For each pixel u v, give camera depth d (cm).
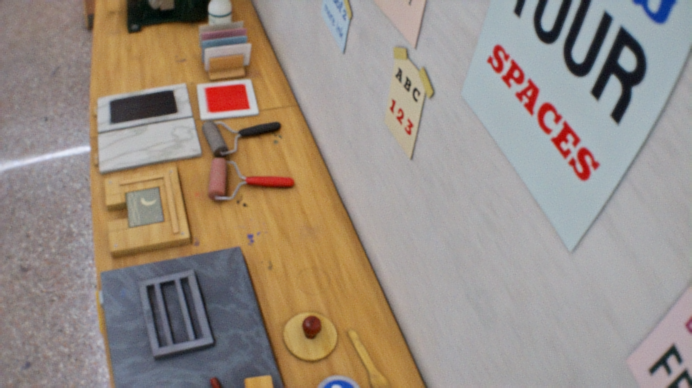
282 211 119.9
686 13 32.3
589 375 52.8
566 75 49.4
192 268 103.8
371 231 110.2
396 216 96.9
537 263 60.0
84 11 286.5
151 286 98.8
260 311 102.8
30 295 177.2
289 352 97.7
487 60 61.7
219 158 123.2
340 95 113.3
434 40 72.9
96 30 162.0
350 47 102.9
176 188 117.9
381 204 102.6
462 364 81.7
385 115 92.8
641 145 41.7
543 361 61.1
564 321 56.4
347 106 110.5
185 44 159.5
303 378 94.6
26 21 302.2
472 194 71.4
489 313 71.9
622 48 41.3
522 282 63.5
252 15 174.6
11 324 167.4
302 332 99.1
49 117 241.2
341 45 106.5
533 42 53.0
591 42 44.9
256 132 133.6
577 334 54.4
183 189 120.8
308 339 98.3
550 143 53.9
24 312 172.0
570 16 46.7
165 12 169.3
